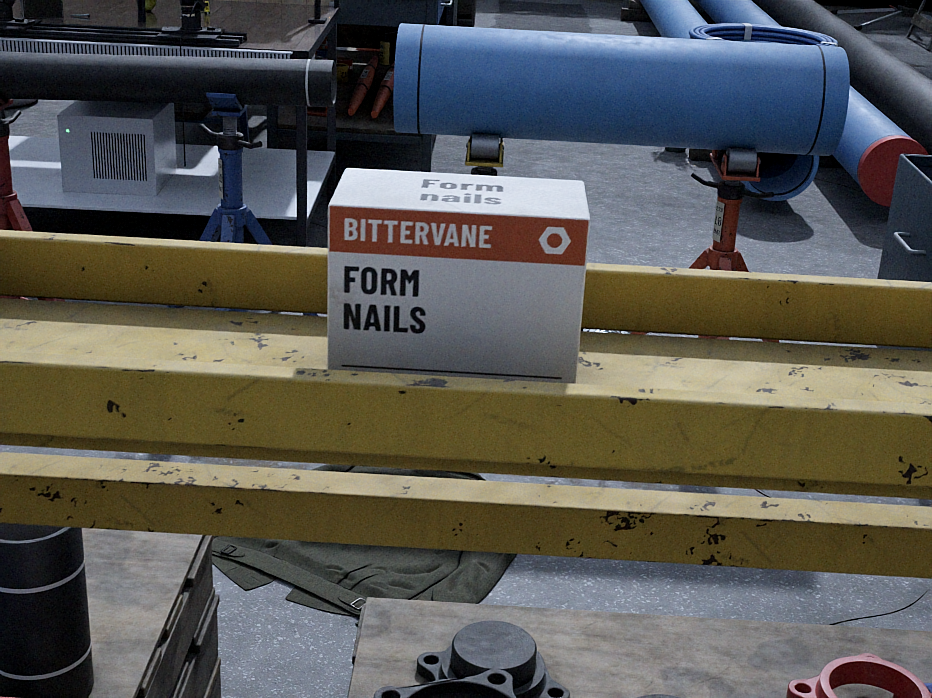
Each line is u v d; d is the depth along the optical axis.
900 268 3.752
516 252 0.550
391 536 0.676
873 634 2.057
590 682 1.911
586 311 0.666
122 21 4.509
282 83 3.399
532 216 0.544
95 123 4.460
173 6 4.863
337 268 0.556
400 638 1.989
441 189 0.573
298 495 0.668
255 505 0.672
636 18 10.283
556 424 0.523
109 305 0.671
